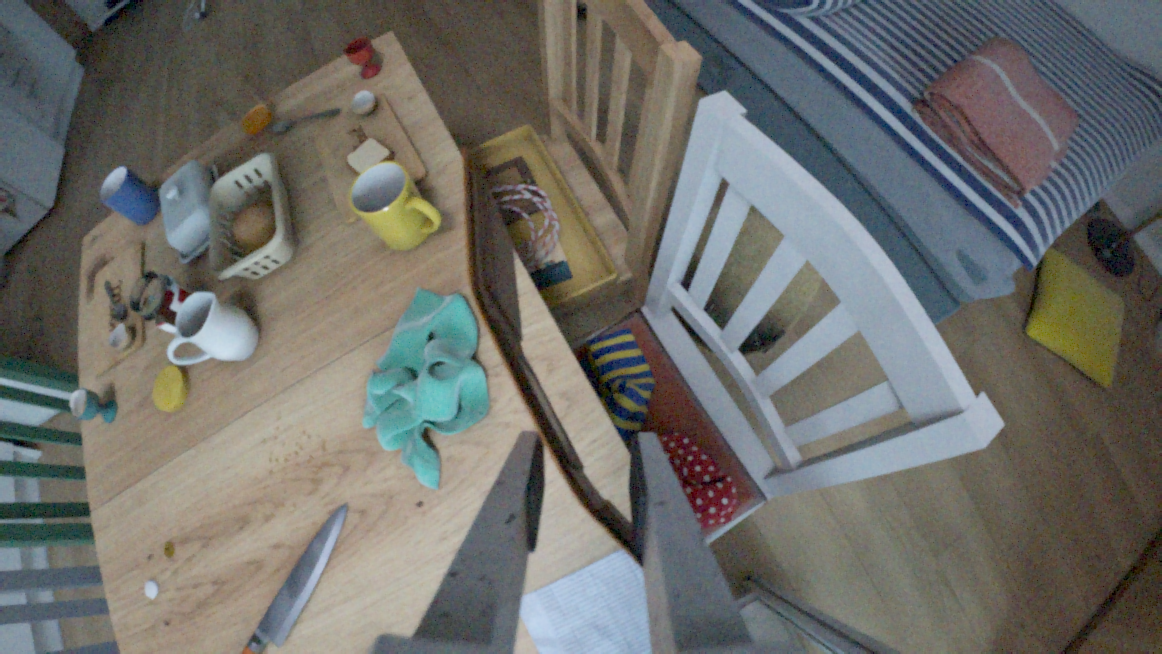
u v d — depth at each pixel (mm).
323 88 759
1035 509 1021
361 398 550
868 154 1012
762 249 1266
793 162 407
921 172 918
